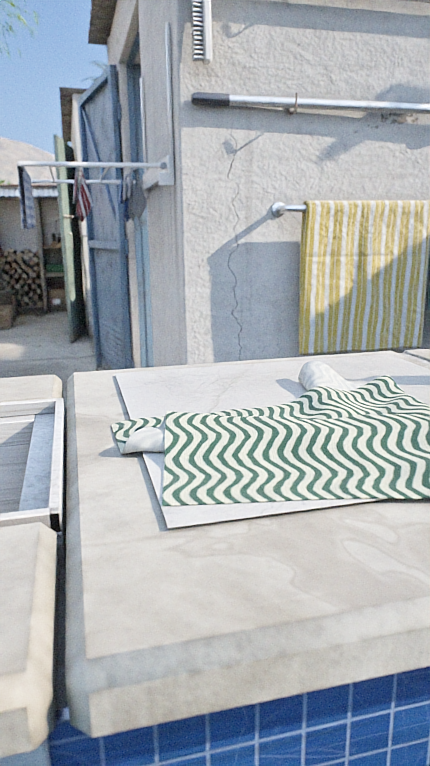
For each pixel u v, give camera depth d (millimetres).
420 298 1934
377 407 541
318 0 1711
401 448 422
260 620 256
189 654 242
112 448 466
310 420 469
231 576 290
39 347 5652
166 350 2273
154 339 2593
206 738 274
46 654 248
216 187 1774
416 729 307
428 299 2053
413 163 1912
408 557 304
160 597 274
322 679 256
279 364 739
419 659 268
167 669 238
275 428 451
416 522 340
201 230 1796
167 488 381
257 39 1696
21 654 239
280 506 356
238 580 286
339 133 1826
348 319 1900
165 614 261
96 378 694
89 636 248
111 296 3916
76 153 5699
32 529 340
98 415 551
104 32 3594
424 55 1831
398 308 1936
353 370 701
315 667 254
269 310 1917
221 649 245
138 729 263
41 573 300
